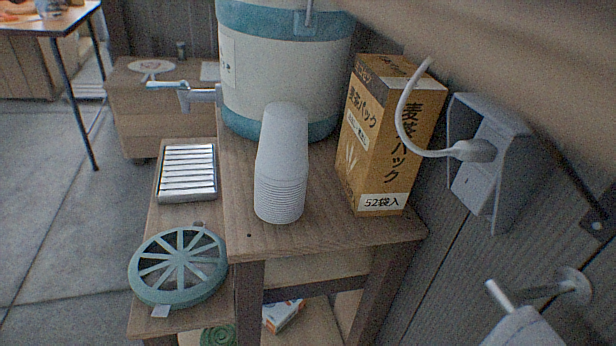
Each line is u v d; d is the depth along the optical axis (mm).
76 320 1124
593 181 273
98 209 1549
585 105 55
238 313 507
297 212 462
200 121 1774
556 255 307
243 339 555
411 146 311
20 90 2260
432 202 477
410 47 102
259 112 591
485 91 75
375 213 490
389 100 379
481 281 397
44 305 1156
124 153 1780
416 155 436
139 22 1938
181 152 792
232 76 583
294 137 390
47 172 1729
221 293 521
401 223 486
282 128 381
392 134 409
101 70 1993
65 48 2553
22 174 1698
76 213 1516
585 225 278
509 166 290
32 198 1567
